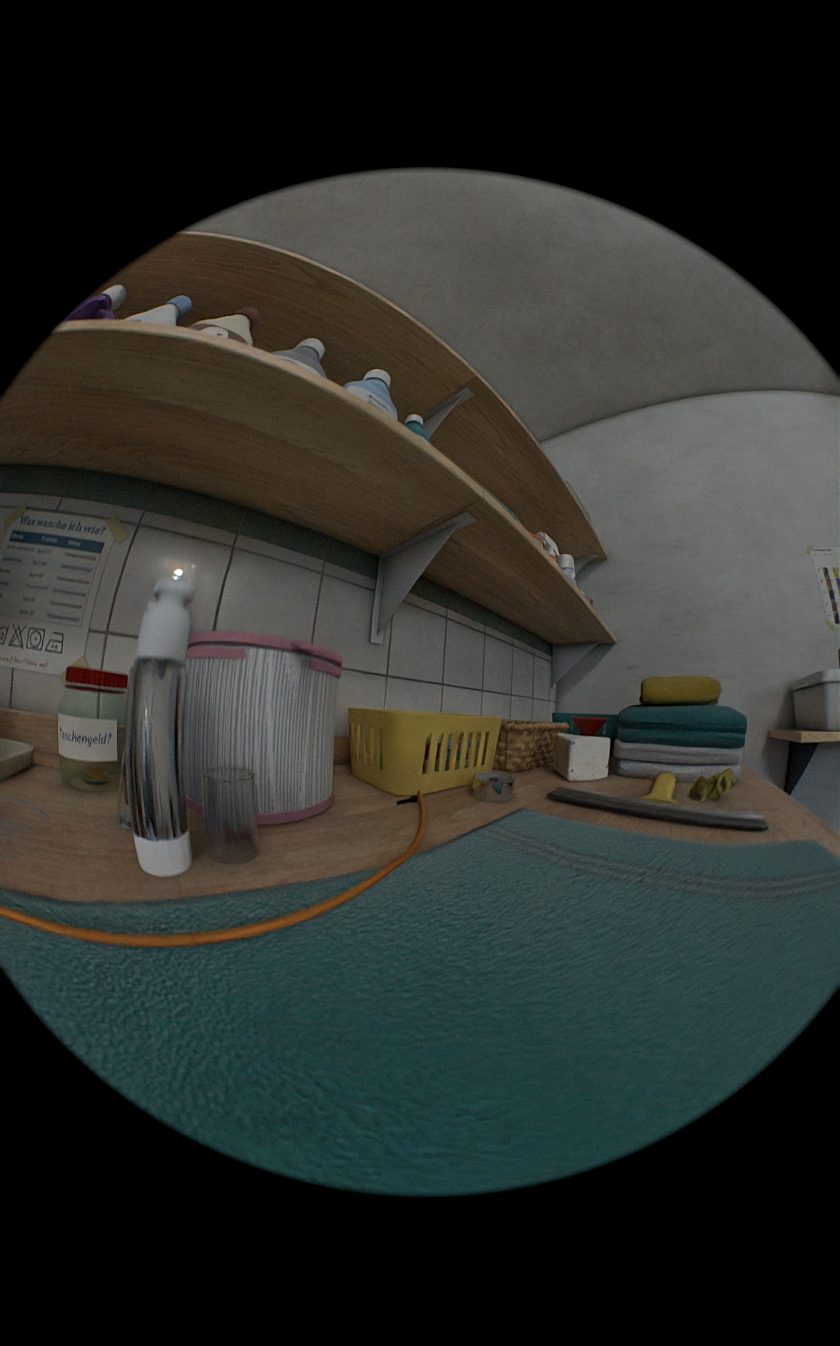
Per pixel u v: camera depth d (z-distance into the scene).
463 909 0.114
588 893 0.118
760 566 0.531
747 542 0.558
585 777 0.393
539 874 0.145
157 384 0.101
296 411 0.195
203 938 0.059
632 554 0.913
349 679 0.482
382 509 0.376
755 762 0.533
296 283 0.137
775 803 0.165
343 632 0.474
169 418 0.150
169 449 0.192
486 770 0.397
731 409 0.436
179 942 0.052
